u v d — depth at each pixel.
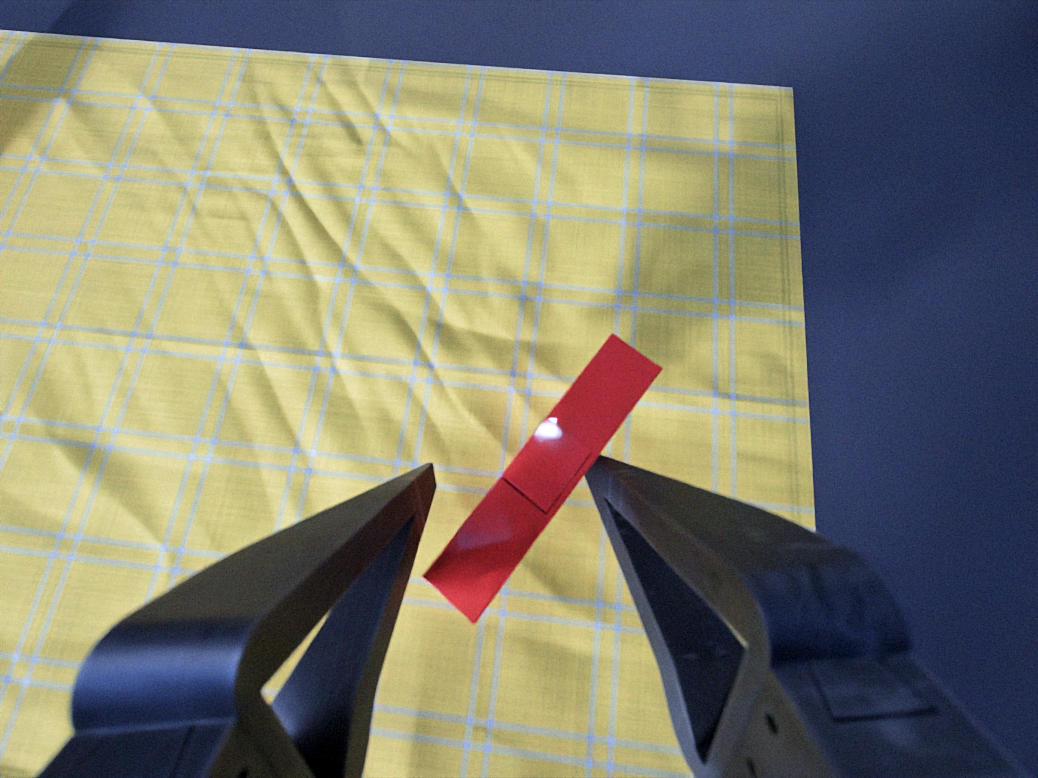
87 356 0.180
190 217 0.196
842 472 0.163
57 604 0.156
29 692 0.149
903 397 0.170
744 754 0.053
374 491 0.094
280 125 0.208
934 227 0.188
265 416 0.172
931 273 0.183
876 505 0.160
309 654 0.077
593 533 0.159
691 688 0.072
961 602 0.151
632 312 0.180
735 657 0.074
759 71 0.212
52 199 0.200
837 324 0.178
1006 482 0.161
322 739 0.068
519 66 0.216
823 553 0.053
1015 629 0.149
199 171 0.203
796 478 0.162
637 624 0.151
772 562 0.052
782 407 0.169
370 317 0.182
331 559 0.063
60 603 0.156
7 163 0.206
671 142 0.201
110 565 0.159
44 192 0.201
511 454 0.167
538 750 0.142
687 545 0.063
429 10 0.226
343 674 0.073
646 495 0.080
